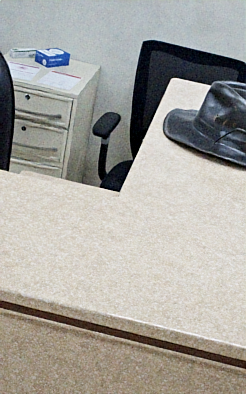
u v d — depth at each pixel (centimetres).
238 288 139.6
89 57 387.7
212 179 179.3
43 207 153.6
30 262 135.3
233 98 191.3
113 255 142.2
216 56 357.7
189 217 160.6
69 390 135.5
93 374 133.4
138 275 137.7
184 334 125.1
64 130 351.7
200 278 140.4
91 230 148.9
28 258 136.4
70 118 349.7
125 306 128.6
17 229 144.4
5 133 239.0
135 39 380.5
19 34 388.8
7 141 240.8
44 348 132.9
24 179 162.9
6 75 237.5
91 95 379.1
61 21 382.9
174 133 198.3
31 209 152.0
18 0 382.2
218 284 139.6
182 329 125.7
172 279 138.5
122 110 395.8
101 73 389.9
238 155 191.2
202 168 183.8
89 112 384.9
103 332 127.4
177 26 374.7
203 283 139.1
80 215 153.3
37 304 127.2
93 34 382.8
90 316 126.5
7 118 238.2
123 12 376.2
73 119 349.6
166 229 154.4
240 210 167.6
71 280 132.6
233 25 370.3
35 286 129.2
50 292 128.4
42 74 360.5
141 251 145.2
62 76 362.5
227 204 169.1
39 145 357.1
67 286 130.8
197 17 371.5
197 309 131.5
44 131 354.0
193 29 374.0
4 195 155.2
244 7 366.2
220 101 195.3
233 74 355.3
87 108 376.3
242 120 190.4
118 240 147.3
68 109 347.4
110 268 138.1
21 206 152.4
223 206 167.9
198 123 198.0
